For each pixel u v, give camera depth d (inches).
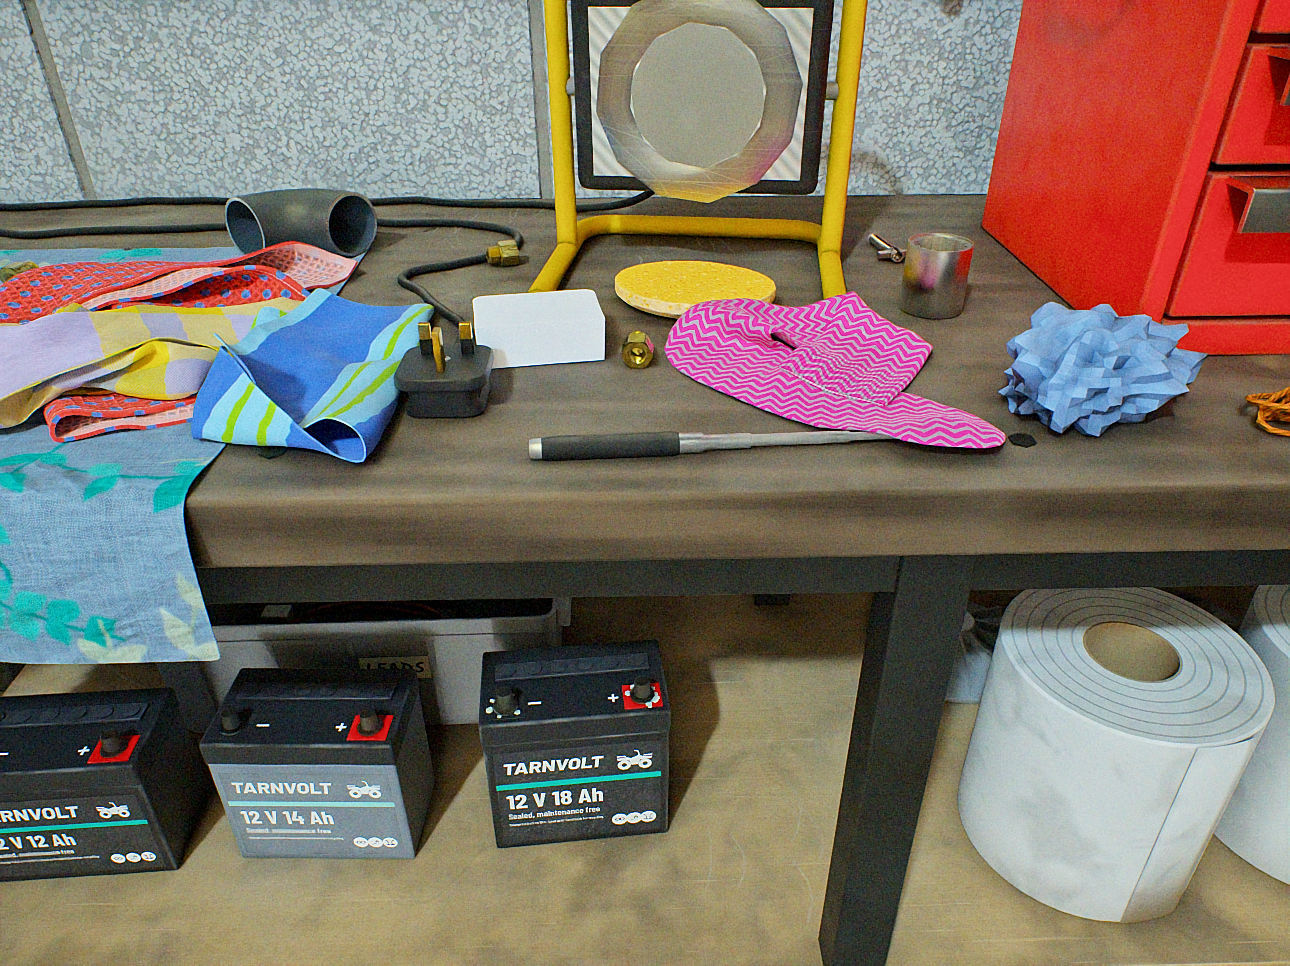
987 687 29.75
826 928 27.12
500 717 28.28
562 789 29.89
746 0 22.95
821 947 27.91
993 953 28.00
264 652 33.22
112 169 35.46
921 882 30.04
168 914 29.19
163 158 35.29
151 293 23.28
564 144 26.36
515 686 29.45
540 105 34.72
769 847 31.18
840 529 17.50
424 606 38.97
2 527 16.76
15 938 28.52
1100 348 18.34
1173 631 28.54
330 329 22.97
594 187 25.99
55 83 33.93
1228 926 28.71
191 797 31.69
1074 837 27.47
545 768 29.29
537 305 22.15
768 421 19.38
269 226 27.17
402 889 29.90
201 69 33.69
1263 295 21.27
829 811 32.42
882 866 24.19
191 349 19.87
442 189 36.14
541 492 17.06
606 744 29.02
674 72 24.00
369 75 33.93
